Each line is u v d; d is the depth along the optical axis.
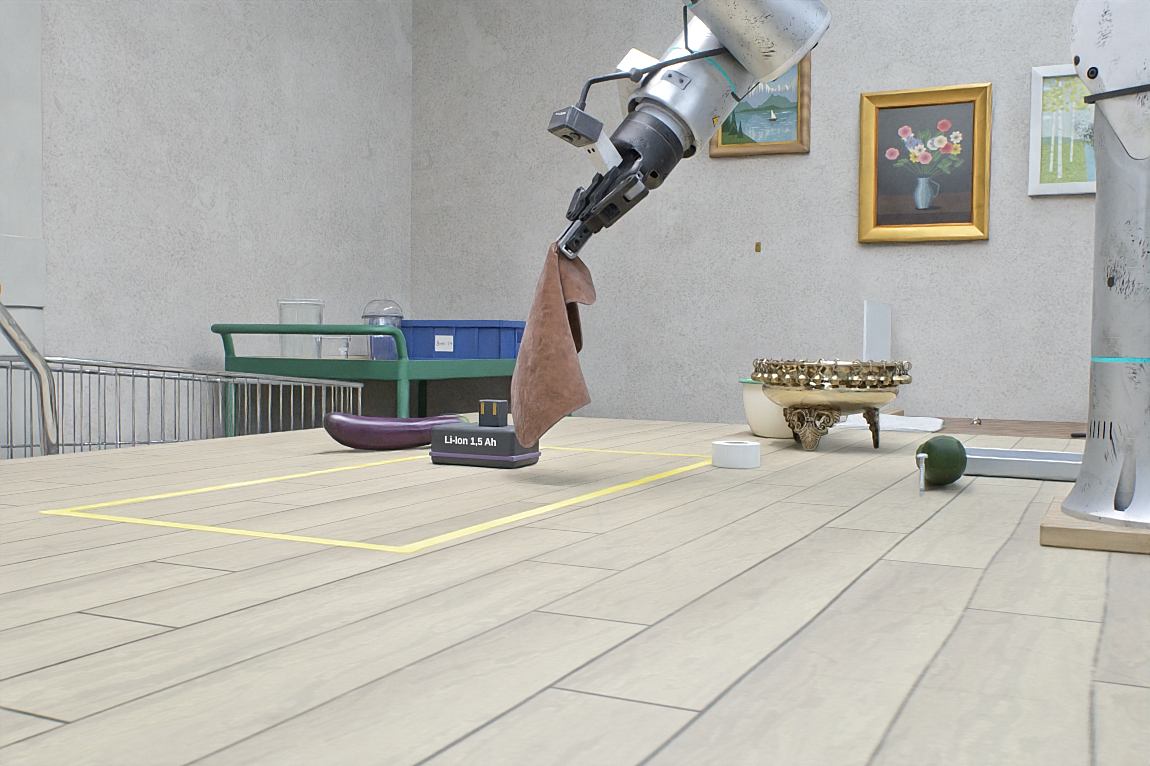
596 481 1.192
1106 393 0.864
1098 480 0.863
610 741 0.419
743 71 1.244
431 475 1.226
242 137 2.747
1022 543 0.850
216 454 1.415
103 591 0.653
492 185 3.282
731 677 0.501
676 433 1.828
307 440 1.622
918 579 0.715
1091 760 0.406
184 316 2.595
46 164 2.252
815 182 2.883
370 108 3.207
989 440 1.769
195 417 2.635
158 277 2.522
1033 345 2.676
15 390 2.117
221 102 2.681
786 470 1.317
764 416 1.747
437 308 3.375
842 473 1.294
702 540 0.846
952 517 0.974
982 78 2.705
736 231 2.975
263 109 2.811
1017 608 0.640
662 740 0.421
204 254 2.645
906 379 1.544
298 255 2.946
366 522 0.909
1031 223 2.669
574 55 3.158
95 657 0.520
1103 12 0.845
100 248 2.377
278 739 0.417
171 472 1.224
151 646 0.539
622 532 0.877
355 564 0.740
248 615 0.601
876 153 2.792
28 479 1.150
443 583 0.686
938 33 2.744
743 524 0.923
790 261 2.917
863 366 1.521
